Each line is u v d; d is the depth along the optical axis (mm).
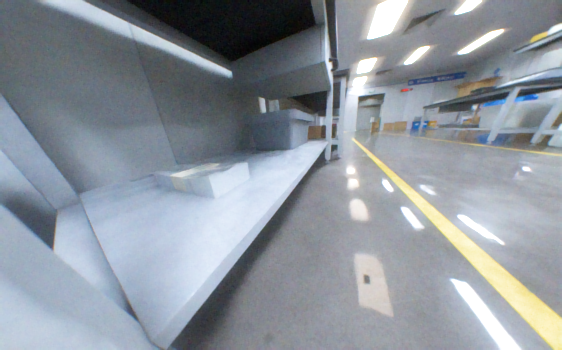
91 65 308
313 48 439
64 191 251
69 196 257
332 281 225
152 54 419
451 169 684
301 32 435
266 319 181
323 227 362
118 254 108
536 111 1202
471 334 143
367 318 171
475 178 552
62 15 261
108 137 352
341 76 936
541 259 210
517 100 2585
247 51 581
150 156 451
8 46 216
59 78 270
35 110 249
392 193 498
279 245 316
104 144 346
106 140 349
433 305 174
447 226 310
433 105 2292
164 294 76
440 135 2619
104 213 181
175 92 502
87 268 112
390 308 178
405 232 310
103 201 226
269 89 715
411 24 2949
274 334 165
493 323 149
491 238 262
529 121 1263
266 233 359
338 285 217
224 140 771
